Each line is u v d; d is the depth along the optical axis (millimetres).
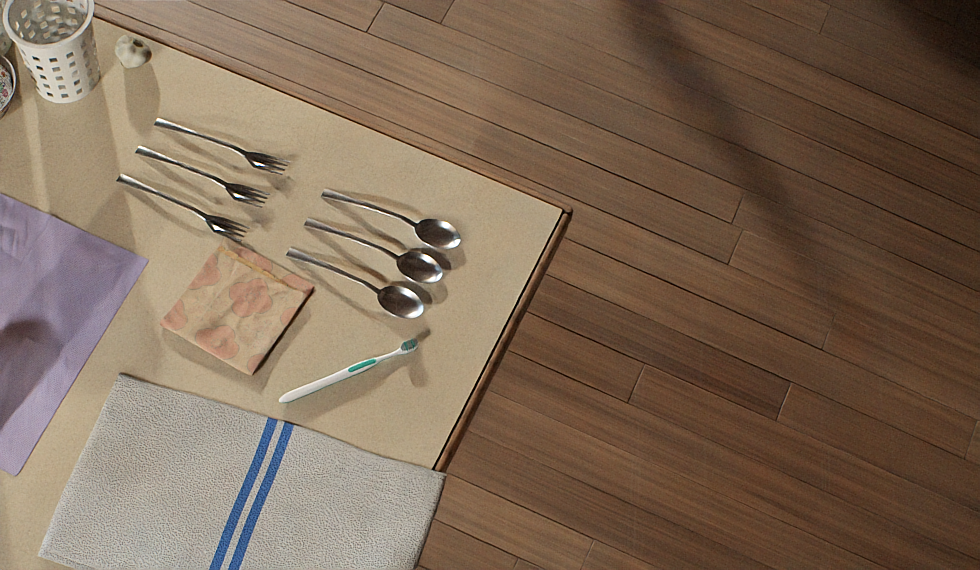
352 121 1933
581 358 2641
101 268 1833
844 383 2635
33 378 1770
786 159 2824
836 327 2679
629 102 2867
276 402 1766
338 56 2894
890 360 2655
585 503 2531
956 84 2913
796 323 2680
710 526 2519
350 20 2931
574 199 2774
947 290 2718
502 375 2624
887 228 2769
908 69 2924
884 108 2882
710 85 2890
